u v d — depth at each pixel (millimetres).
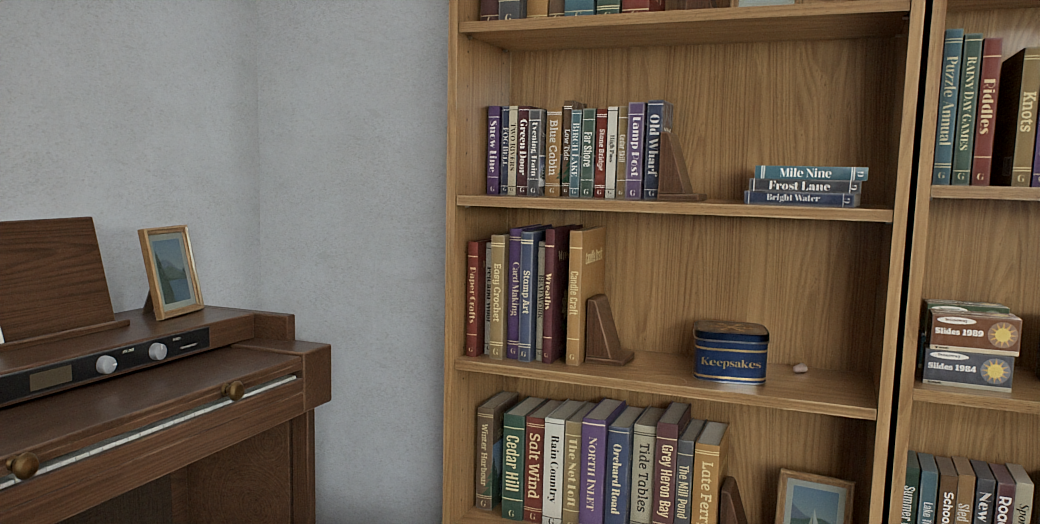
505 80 1793
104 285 1589
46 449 1103
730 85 1640
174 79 1845
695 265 1706
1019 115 1277
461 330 1668
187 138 1894
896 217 1306
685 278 1717
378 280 2035
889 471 1412
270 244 2148
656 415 1699
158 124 1811
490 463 1754
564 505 1669
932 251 1536
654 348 1759
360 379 2088
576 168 1642
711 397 1457
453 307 1626
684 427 1649
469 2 1598
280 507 1785
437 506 2043
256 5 2082
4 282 1404
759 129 1628
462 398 1696
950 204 1516
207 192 1966
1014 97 1315
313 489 1763
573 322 1608
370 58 1974
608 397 1811
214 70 1959
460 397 1686
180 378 1441
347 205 2045
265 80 2097
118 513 1696
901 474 1346
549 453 1669
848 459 1634
